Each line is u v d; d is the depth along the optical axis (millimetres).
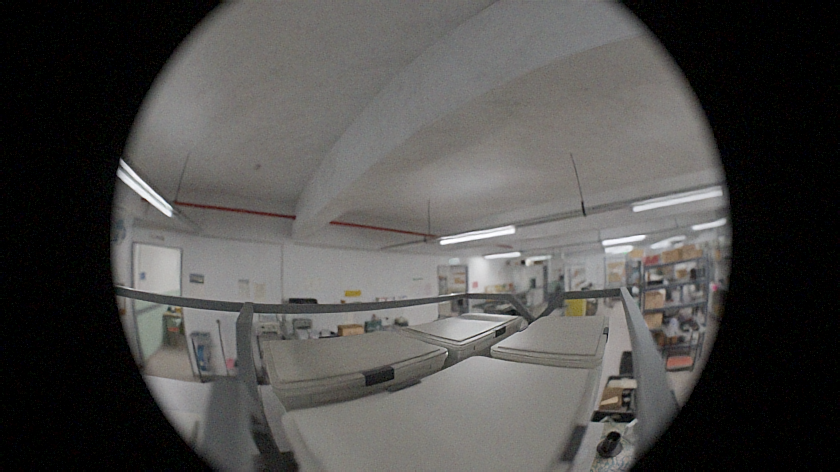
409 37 801
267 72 827
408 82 970
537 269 10179
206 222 2265
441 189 3115
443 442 214
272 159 1900
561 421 202
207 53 445
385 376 495
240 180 2203
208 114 928
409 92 947
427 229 5404
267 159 1876
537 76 484
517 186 2917
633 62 259
